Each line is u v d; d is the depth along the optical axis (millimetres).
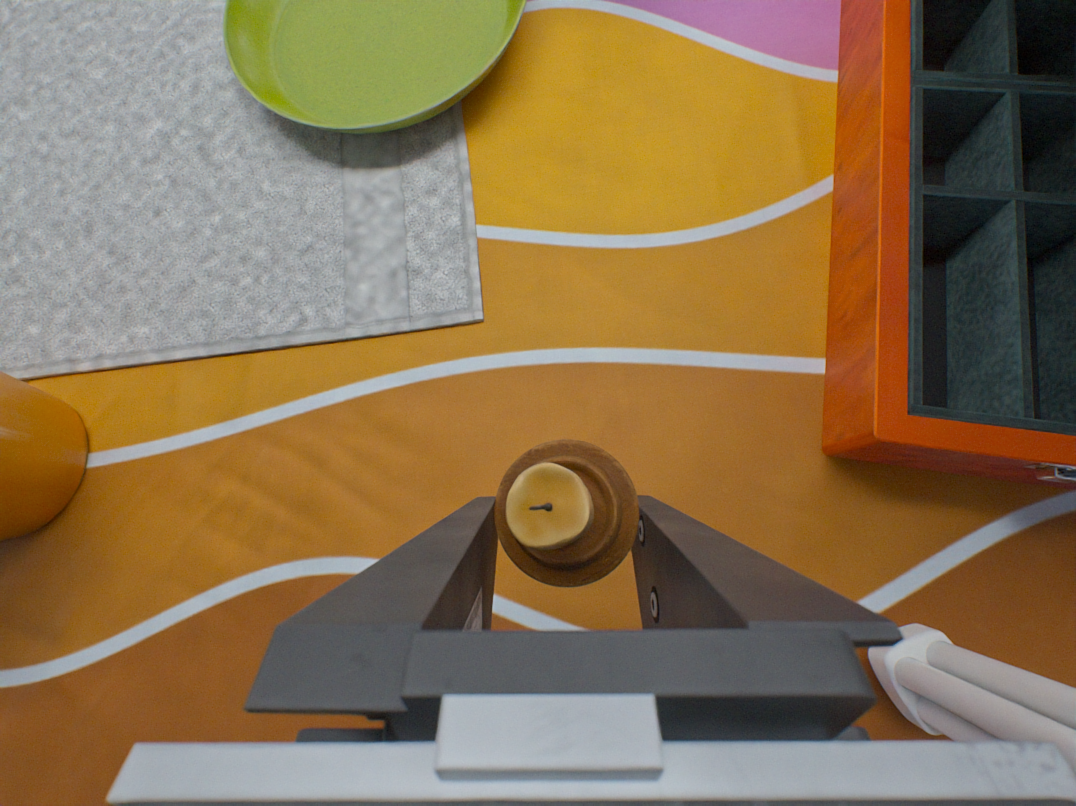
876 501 260
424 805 51
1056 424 210
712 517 266
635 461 277
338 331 308
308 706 58
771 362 281
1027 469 224
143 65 374
